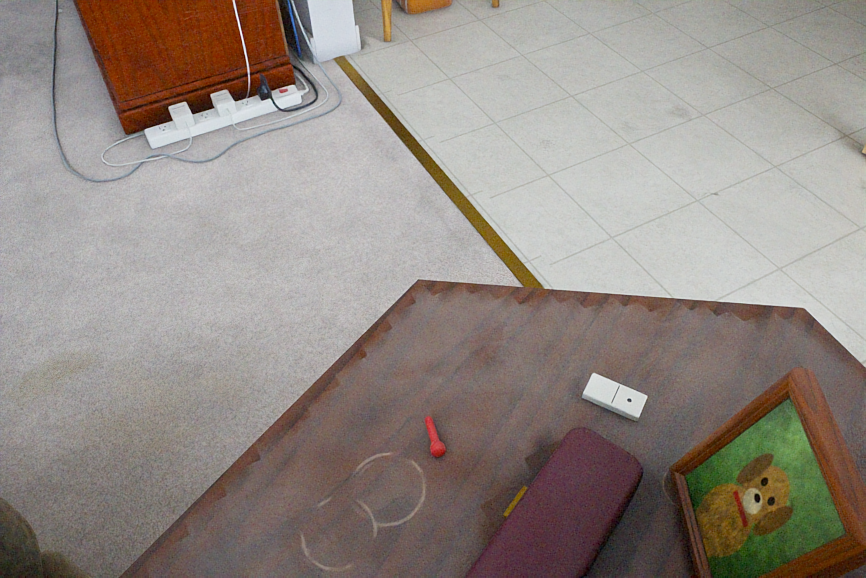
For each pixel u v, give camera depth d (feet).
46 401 3.850
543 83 5.822
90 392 3.881
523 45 6.240
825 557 1.215
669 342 1.990
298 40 6.315
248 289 4.365
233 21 5.336
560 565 1.470
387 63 6.102
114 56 5.085
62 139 5.484
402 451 1.783
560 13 6.612
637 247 4.515
